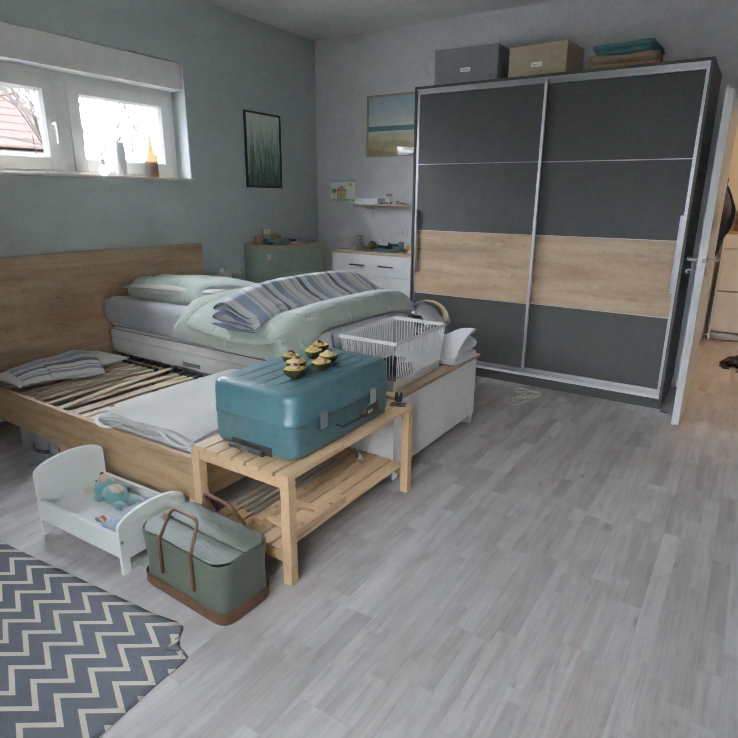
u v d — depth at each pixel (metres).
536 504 2.736
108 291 4.094
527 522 2.583
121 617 1.973
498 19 4.555
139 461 2.575
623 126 3.732
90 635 1.891
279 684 1.713
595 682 1.732
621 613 2.022
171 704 1.643
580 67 4.112
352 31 5.178
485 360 4.608
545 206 4.115
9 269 3.525
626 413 3.909
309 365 2.410
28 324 3.671
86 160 3.985
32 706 1.628
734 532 2.522
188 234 4.639
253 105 4.992
